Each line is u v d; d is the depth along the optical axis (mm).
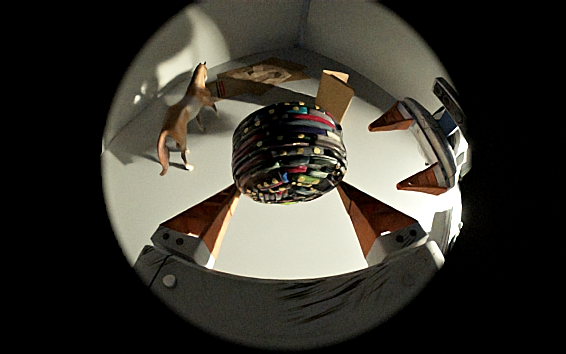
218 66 544
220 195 98
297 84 463
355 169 305
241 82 445
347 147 335
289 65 553
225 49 514
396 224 66
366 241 62
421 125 121
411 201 271
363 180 292
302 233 230
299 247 217
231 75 474
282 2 426
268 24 527
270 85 442
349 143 342
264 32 561
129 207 189
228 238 213
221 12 323
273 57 611
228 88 424
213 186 257
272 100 400
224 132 326
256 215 240
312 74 525
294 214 247
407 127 132
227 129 332
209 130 327
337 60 682
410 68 382
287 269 196
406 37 282
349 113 407
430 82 329
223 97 396
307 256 210
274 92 424
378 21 327
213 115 355
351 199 89
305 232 232
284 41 689
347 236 230
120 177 218
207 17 305
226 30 427
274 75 485
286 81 466
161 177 249
